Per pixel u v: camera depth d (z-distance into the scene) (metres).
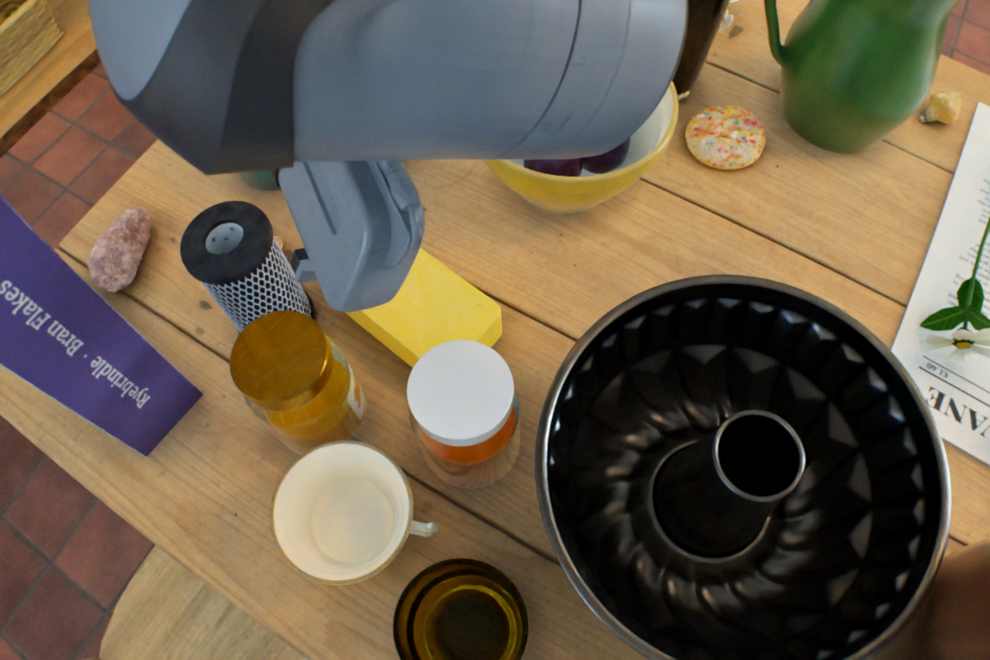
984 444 0.503
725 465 0.506
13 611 1.153
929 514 0.390
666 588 0.466
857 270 0.577
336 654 0.452
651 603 0.451
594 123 0.214
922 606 0.372
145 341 0.445
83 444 0.517
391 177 0.315
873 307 0.561
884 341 0.547
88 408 0.430
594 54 0.191
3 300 0.332
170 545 0.484
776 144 0.638
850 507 0.457
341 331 0.558
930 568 0.364
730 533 0.424
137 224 0.573
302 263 0.404
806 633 0.404
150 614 0.732
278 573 0.476
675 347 0.494
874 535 0.429
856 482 0.454
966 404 0.517
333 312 0.565
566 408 0.440
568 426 0.456
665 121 0.538
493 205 0.609
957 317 0.527
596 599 0.363
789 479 0.399
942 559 0.366
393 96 0.167
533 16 0.174
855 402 0.455
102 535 1.218
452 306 0.521
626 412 0.502
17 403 0.533
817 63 0.557
